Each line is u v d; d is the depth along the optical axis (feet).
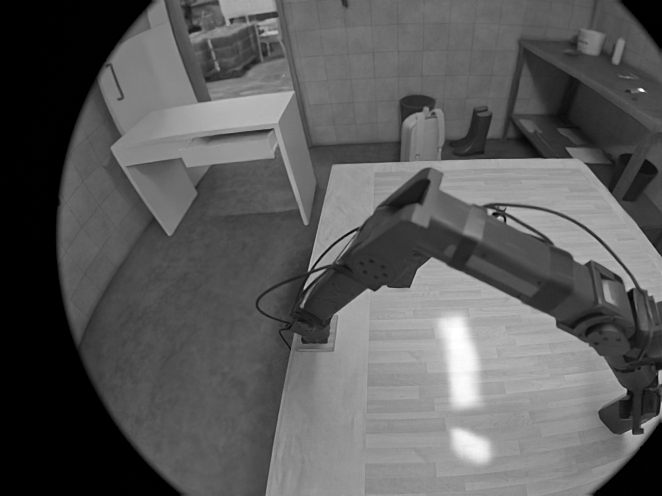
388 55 7.297
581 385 1.649
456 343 1.905
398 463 1.429
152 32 5.606
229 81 15.383
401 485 1.353
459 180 3.232
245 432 3.564
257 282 5.365
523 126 7.717
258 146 4.606
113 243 5.577
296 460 1.446
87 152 4.800
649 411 0.966
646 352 0.894
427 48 7.185
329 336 1.933
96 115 4.929
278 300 5.070
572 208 2.834
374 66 7.488
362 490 1.343
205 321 4.786
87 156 4.811
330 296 1.341
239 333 4.625
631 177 4.002
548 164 3.432
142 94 5.624
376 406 1.646
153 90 5.965
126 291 5.251
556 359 1.783
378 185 3.219
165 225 6.178
